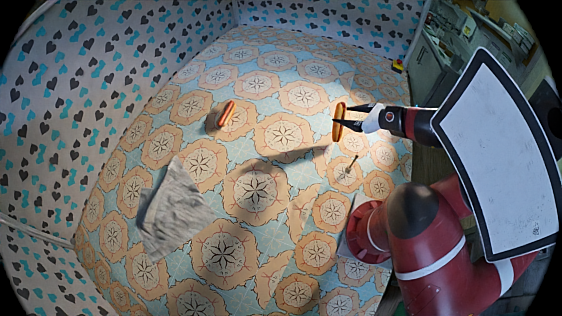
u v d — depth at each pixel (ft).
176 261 1.649
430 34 4.276
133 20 1.589
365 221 1.575
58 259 0.962
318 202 1.930
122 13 1.326
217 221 1.859
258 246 1.742
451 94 0.513
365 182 2.006
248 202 1.947
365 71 2.942
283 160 2.153
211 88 2.767
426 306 0.465
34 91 0.563
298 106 2.514
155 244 1.717
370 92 2.673
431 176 4.877
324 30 3.384
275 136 2.300
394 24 2.443
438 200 0.648
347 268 1.602
